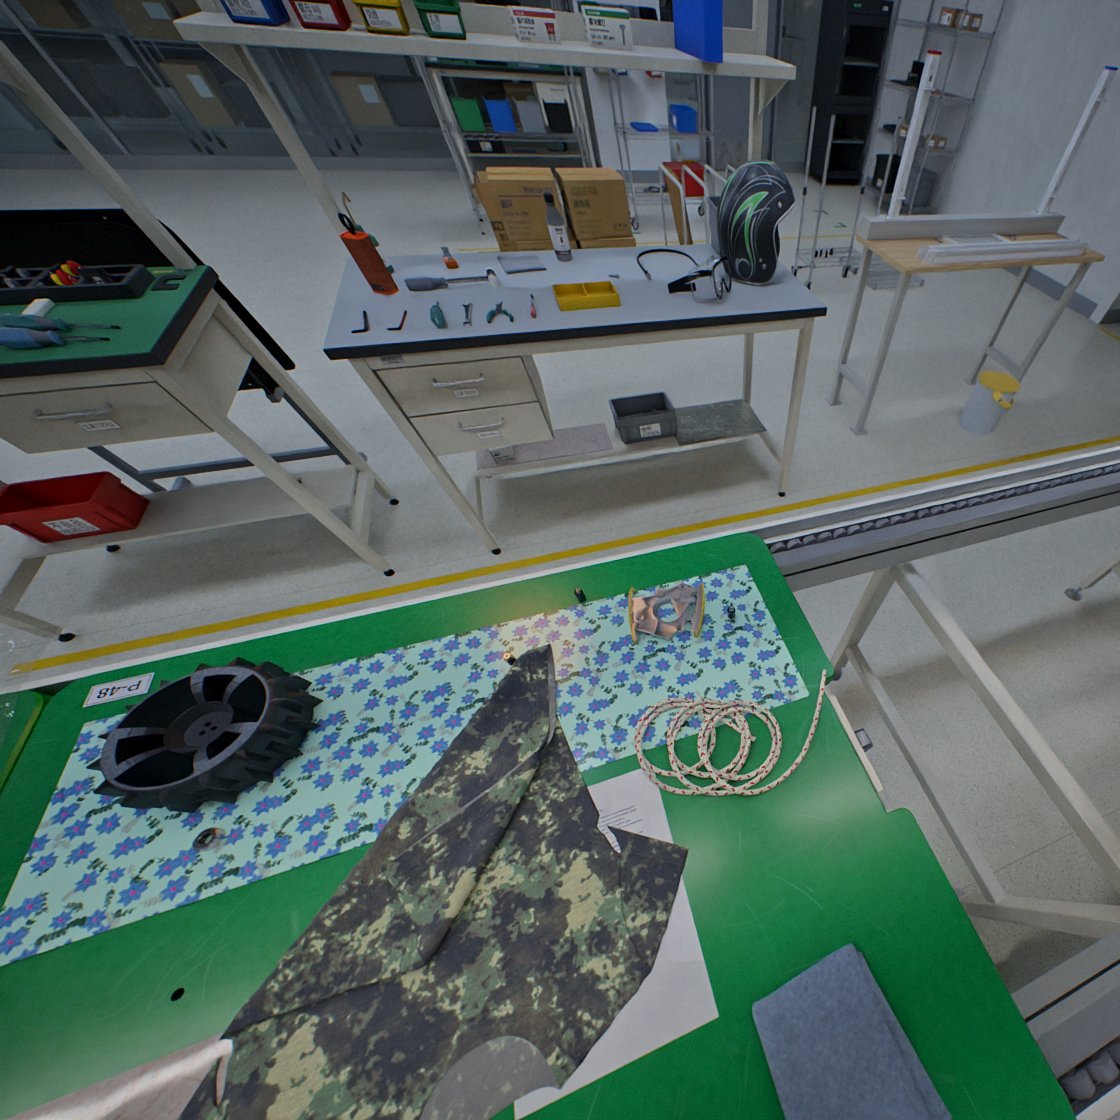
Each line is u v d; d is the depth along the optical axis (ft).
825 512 2.616
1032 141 11.548
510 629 1.984
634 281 4.411
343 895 1.367
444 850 1.473
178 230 10.531
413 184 13.704
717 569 2.280
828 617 5.473
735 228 4.139
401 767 1.624
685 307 4.159
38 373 2.904
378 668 1.834
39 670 4.401
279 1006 1.227
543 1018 1.269
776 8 14.329
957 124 13.285
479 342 3.622
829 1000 1.297
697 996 1.327
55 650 4.528
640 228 12.939
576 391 7.890
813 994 1.302
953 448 7.736
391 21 2.941
